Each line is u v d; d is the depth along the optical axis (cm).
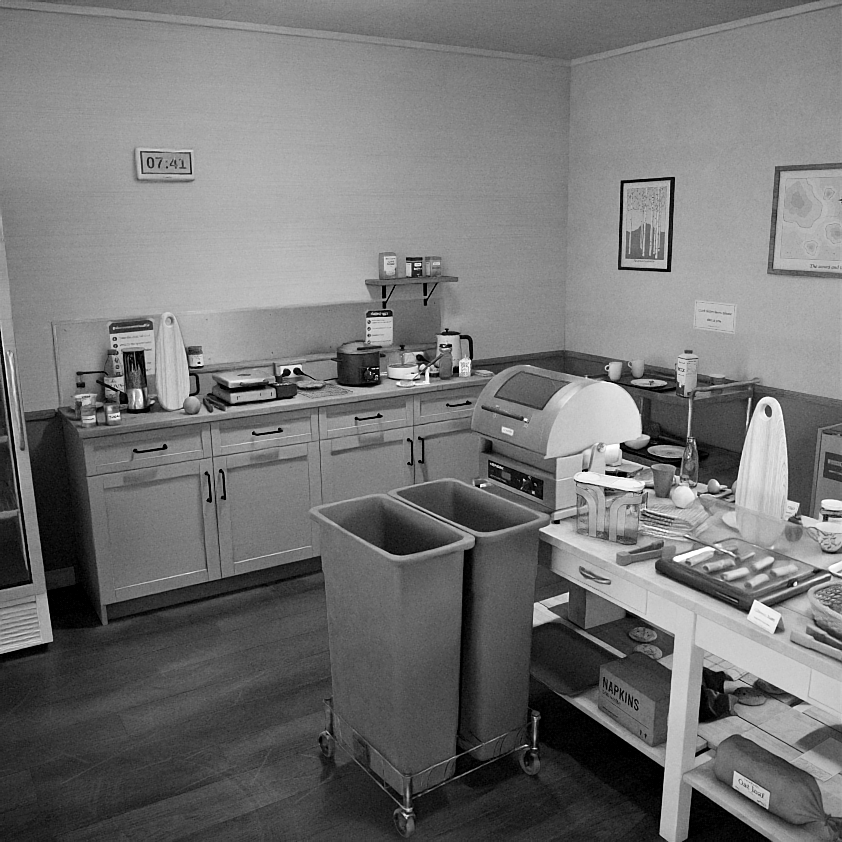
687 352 410.4
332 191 444.0
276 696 310.6
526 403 272.6
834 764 227.5
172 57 388.5
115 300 396.2
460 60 469.4
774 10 384.2
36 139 365.1
